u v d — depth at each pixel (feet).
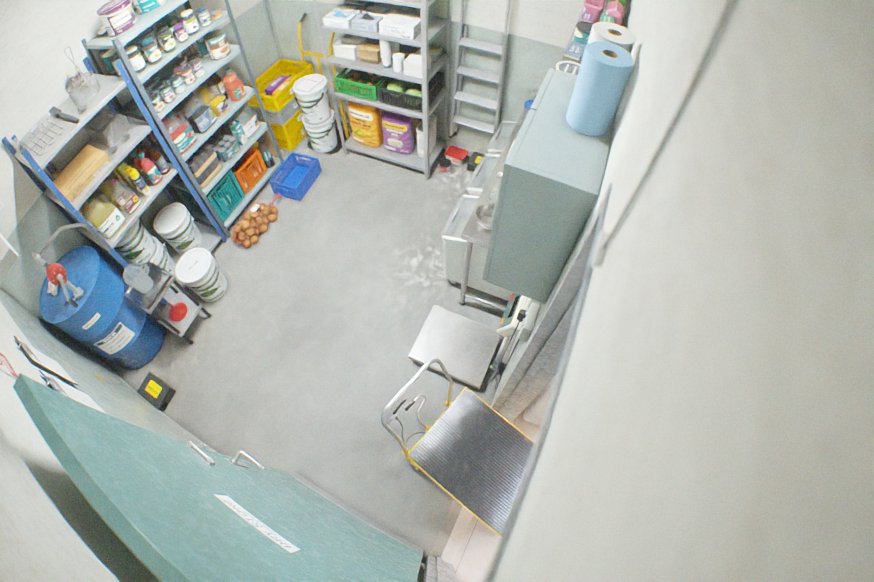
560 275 4.021
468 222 7.393
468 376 8.522
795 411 0.344
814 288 0.378
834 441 0.263
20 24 4.054
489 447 6.129
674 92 1.436
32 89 5.043
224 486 3.415
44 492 1.639
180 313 8.663
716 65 0.961
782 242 0.480
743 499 0.369
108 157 6.420
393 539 6.345
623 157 2.369
